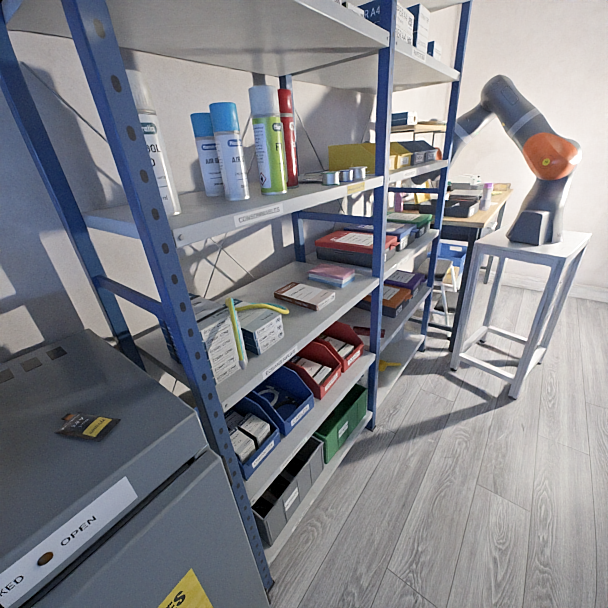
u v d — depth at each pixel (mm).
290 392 1097
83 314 772
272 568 1037
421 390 1737
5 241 625
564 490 1197
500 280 1858
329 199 741
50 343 729
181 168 888
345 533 1116
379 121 890
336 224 1648
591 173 2241
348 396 1468
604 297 2458
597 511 1123
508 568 994
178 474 471
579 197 2334
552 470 1271
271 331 758
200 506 475
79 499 359
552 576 967
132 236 534
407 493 1229
